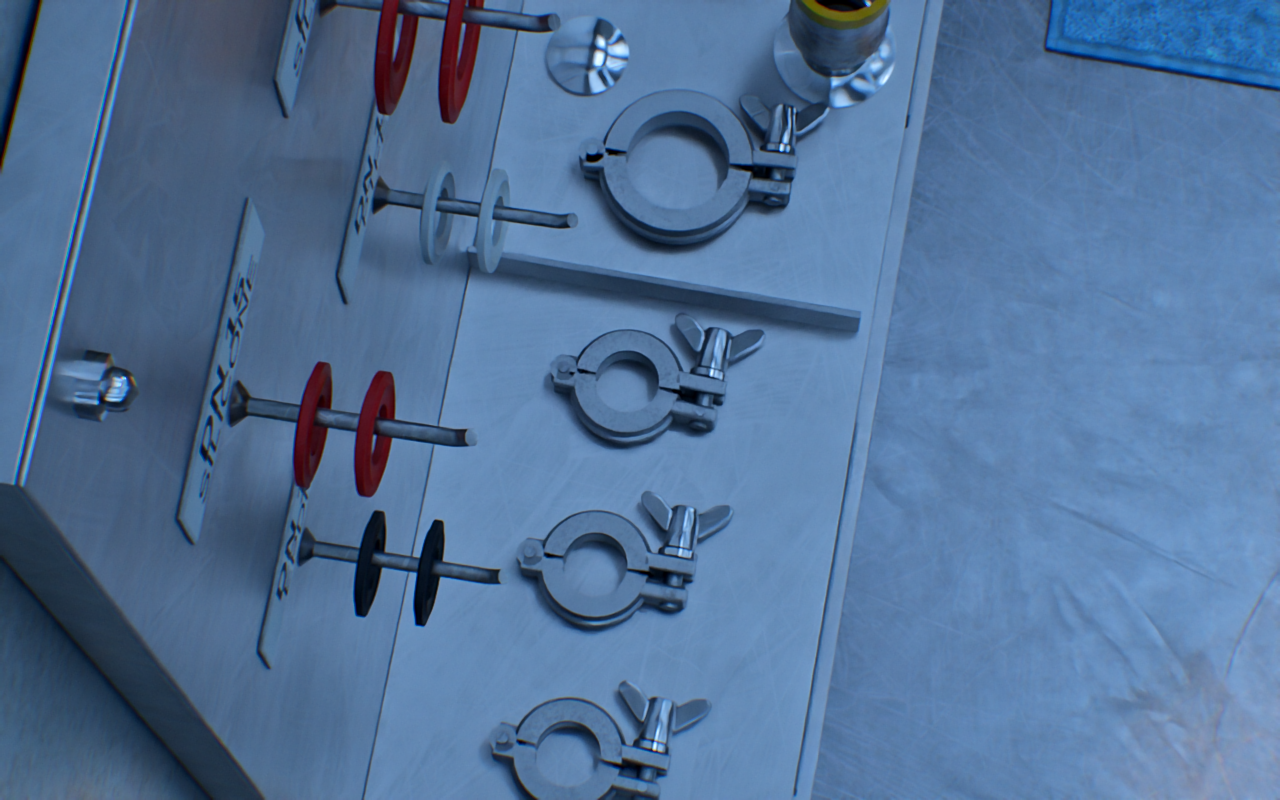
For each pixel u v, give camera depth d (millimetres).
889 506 1804
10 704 796
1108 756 1767
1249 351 1825
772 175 1388
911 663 1781
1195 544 1797
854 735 1771
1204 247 1841
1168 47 1868
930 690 1777
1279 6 1874
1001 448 1812
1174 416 1816
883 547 1798
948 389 1821
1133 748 1768
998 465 1809
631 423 1357
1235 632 1784
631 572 1353
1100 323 1830
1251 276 1836
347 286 1053
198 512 864
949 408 1818
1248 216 1846
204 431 853
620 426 1357
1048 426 1815
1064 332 1829
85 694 880
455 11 914
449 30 914
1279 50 1867
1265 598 1789
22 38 704
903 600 1790
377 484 910
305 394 891
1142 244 1842
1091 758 1767
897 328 1830
